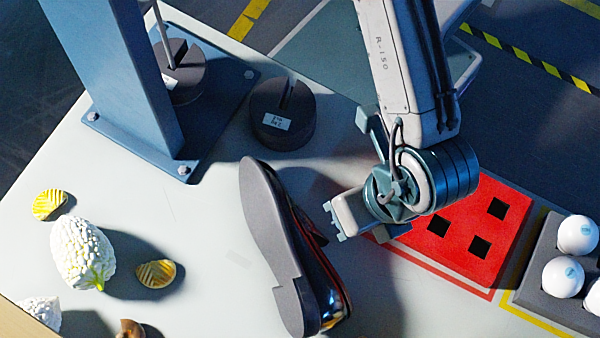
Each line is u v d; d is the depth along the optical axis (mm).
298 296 952
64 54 2039
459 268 1055
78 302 987
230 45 1220
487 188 1110
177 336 984
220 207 1084
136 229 1051
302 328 946
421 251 1077
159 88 921
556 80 2185
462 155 698
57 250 959
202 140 1120
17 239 1018
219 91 1164
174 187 1090
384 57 691
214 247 1054
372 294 1048
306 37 1867
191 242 1053
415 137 681
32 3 2106
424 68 680
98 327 974
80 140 1106
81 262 939
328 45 1863
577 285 976
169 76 1088
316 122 1171
